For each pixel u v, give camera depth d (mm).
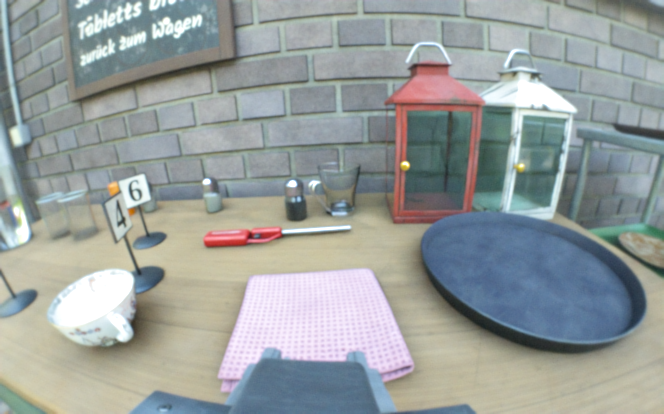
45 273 326
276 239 425
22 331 202
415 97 366
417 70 388
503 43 489
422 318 238
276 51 552
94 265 356
